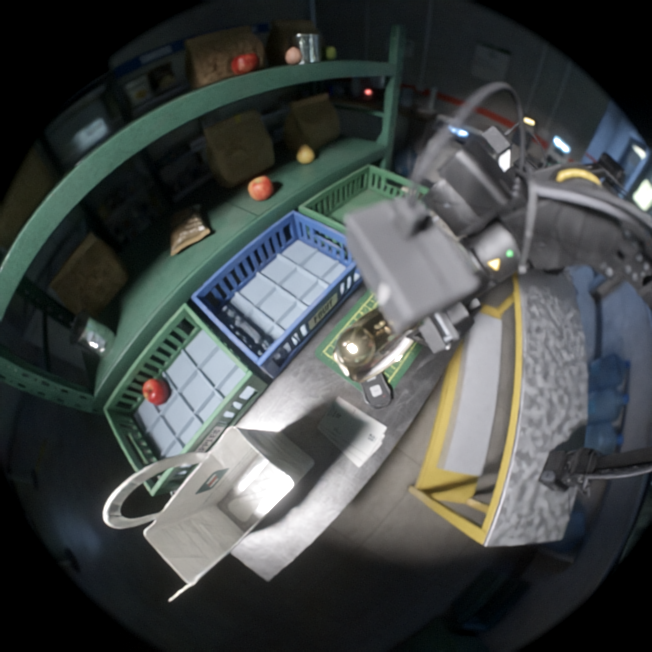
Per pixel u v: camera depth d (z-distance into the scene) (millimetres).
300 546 418
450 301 109
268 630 659
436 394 1347
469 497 961
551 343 588
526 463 451
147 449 465
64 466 972
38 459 890
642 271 68
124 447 381
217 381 569
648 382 604
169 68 616
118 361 437
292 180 686
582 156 853
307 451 518
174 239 535
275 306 655
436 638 484
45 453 958
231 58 279
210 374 576
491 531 385
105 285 467
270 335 620
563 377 540
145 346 503
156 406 530
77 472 987
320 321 617
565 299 660
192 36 504
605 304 1442
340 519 1067
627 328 1005
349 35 1056
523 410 511
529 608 372
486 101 1119
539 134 1030
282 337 493
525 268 136
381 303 131
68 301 379
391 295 109
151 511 993
